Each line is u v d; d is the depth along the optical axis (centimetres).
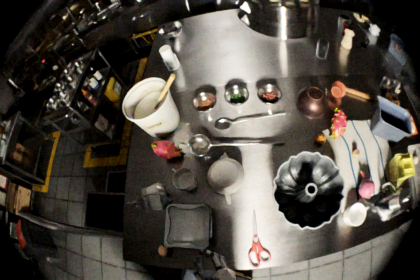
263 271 117.6
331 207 57.0
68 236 161.4
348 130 70.1
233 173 66.6
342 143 68.6
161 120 78.0
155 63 115.1
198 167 79.2
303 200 59.7
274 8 83.5
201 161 80.0
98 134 187.5
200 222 63.6
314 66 88.4
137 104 86.7
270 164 73.0
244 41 106.7
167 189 77.9
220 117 87.0
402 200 38.8
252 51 101.4
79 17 237.2
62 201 183.1
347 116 72.8
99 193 119.6
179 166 81.2
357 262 97.0
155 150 77.2
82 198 178.4
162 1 185.9
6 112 303.3
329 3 171.8
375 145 63.5
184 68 106.4
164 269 132.8
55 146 226.7
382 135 61.5
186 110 92.8
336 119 66.6
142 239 70.5
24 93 284.5
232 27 115.9
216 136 83.4
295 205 63.0
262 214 65.7
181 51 114.5
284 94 84.9
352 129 69.7
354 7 163.3
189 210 66.3
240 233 64.5
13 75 287.5
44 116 130.7
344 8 171.1
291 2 92.1
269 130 79.1
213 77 98.4
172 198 75.8
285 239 59.6
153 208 66.8
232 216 67.9
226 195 66.2
